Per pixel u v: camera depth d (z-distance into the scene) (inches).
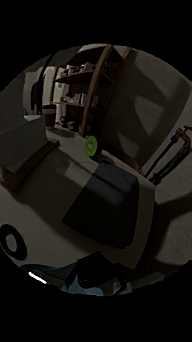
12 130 2.22
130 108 20.13
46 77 20.62
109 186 5.36
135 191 5.71
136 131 24.04
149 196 6.28
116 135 29.56
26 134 3.55
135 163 26.09
